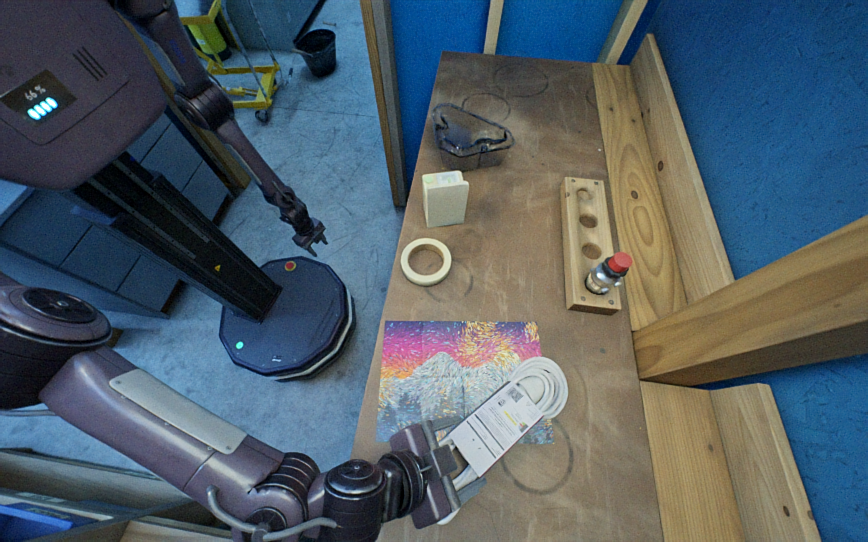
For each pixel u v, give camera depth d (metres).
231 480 0.296
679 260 0.671
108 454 1.274
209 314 1.547
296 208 0.982
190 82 0.643
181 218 0.817
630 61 1.052
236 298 1.098
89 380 0.285
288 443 1.292
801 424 0.430
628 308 0.627
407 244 0.694
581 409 0.541
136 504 1.084
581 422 0.532
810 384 0.425
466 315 0.619
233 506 0.293
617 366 0.574
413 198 0.754
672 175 0.729
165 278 1.468
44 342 0.270
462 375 0.566
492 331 0.603
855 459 0.371
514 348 0.588
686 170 0.685
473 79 0.969
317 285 1.333
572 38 1.059
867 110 0.401
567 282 0.634
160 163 1.374
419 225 0.718
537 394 0.514
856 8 0.427
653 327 0.546
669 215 0.721
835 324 0.292
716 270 0.574
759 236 0.523
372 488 0.323
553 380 0.549
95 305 1.486
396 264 0.671
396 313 0.621
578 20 1.013
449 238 0.701
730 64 0.629
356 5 2.939
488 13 1.030
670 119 0.762
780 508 0.423
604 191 0.715
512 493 0.486
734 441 0.499
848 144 0.417
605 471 0.500
